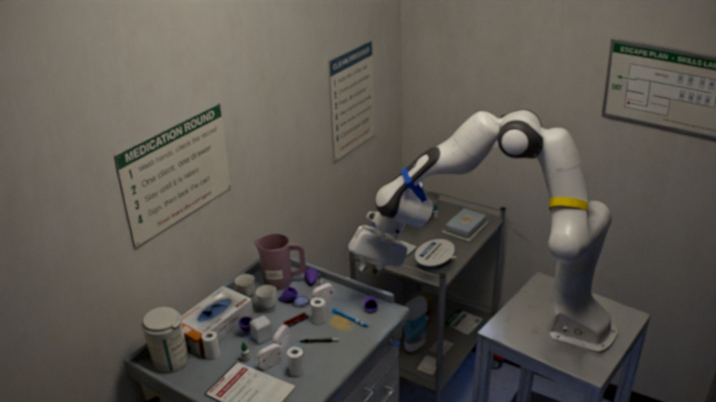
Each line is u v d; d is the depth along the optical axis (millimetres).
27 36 1549
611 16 2450
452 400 3251
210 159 2180
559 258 1853
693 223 2598
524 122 1811
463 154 1916
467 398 3256
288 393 1913
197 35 2010
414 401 3258
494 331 2070
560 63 2643
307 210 2724
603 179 2746
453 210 3088
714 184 2486
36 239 1708
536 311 2141
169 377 1992
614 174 2709
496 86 2845
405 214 2020
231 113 2220
